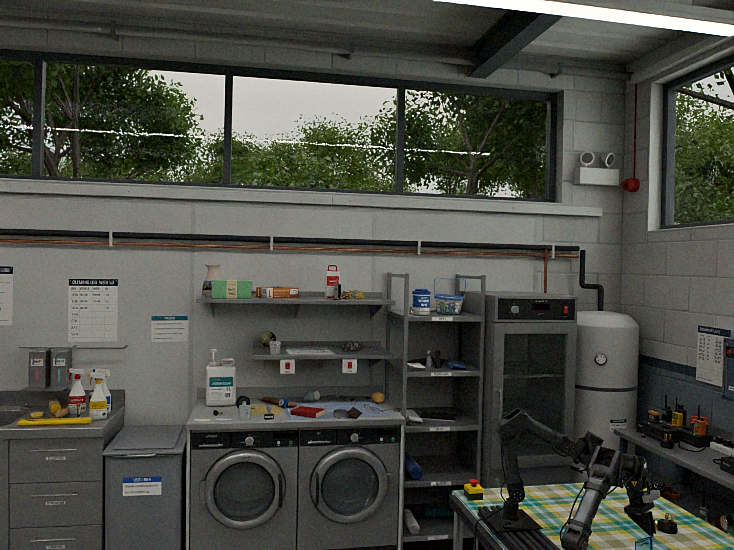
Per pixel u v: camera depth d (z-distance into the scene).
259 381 3.927
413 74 4.103
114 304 3.744
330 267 4.005
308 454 3.401
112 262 3.743
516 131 11.740
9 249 3.627
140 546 3.173
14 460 3.154
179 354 3.828
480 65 3.948
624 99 4.411
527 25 3.260
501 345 3.575
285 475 3.378
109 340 3.742
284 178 9.806
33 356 3.520
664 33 3.790
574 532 1.948
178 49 3.808
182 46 3.812
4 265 3.623
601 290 4.036
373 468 3.436
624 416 3.829
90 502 3.230
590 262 4.377
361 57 4.033
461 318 3.656
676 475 3.783
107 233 3.684
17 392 3.631
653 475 4.007
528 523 2.348
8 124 15.954
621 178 4.416
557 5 2.641
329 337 4.010
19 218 3.635
